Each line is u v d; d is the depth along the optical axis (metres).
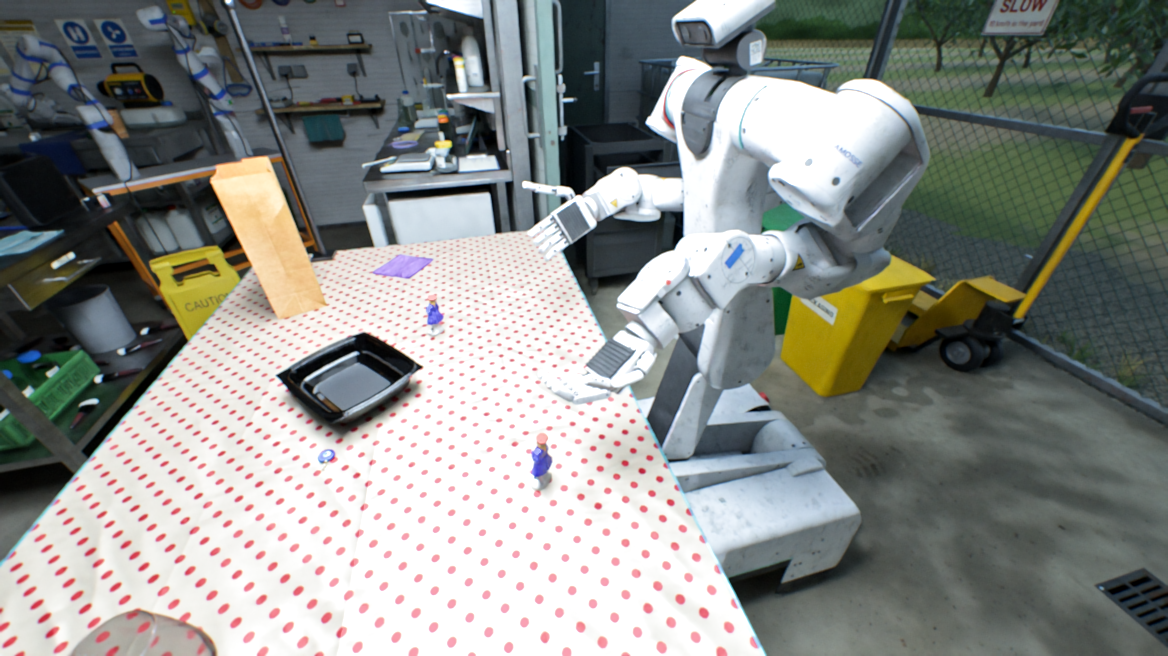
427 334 0.957
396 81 3.258
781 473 1.151
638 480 0.637
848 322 1.678
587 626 0.483
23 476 1.651
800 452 1.203
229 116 2.519
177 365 0.883
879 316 1.668
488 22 1.474
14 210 1.532
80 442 1.465
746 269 0.629
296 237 0.963
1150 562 1.312
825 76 2.752
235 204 0.876
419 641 0.474
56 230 1.551
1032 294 1.755
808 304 1.871
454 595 0.512
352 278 1.184
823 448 1.689
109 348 1.873
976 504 1.481
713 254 0.600
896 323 1.720
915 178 0.557
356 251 1.331
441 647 0.469
